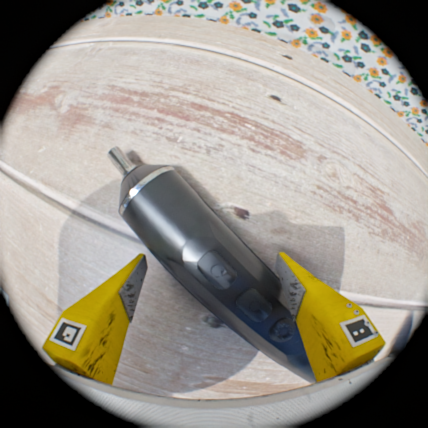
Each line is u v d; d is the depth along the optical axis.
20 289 0.123
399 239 0.170
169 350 0.135
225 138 0.163
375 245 0.165
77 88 0.158
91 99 0.157
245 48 0.182
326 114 0.179
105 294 0.076
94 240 0.142
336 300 0.071
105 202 0.147
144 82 0.164
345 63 0.179
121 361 0.128
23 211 0.135
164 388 0.128
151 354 0.133
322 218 0.162
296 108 0.175
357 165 0.174
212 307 0.111
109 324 0.067
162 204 0.108
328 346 0.056
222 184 0.158
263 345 0.108
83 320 0.057
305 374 0.106
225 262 0.106
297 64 0.187
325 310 0.067
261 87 0.175
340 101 0.185
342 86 0.190
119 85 0.162
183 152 0.158
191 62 0.172
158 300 0.141
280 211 0.159
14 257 0.127
